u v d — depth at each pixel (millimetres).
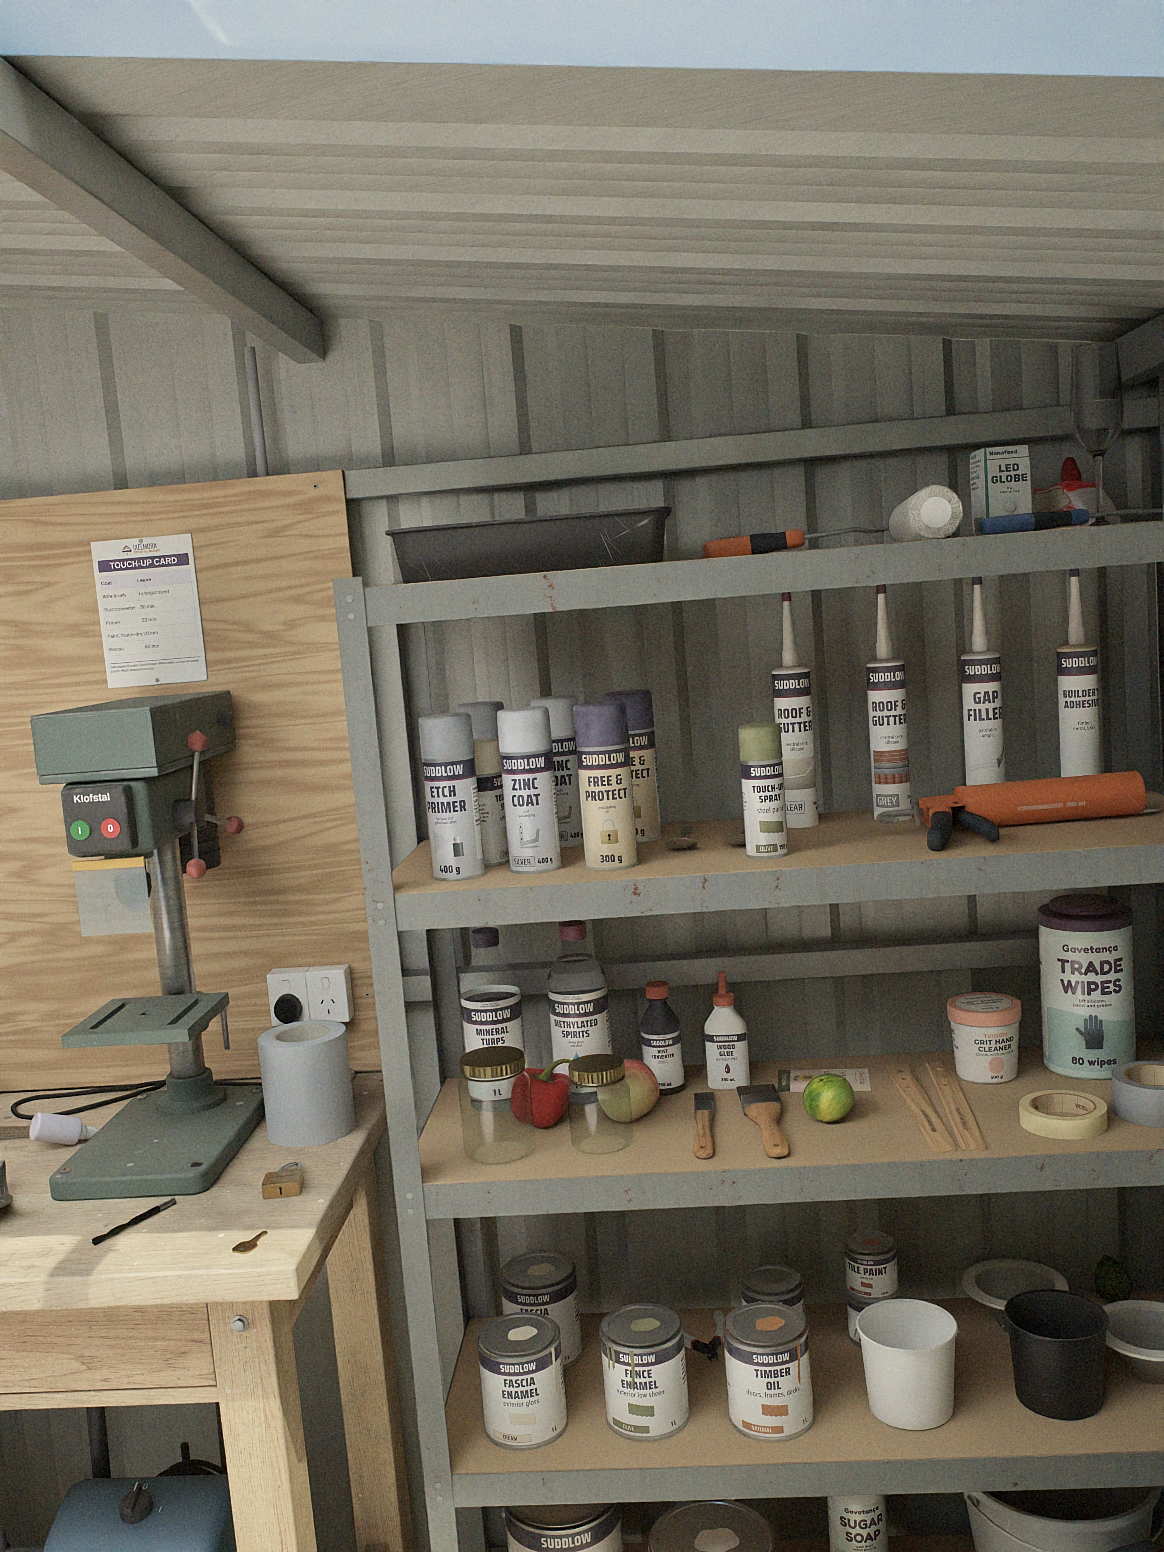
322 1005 1968
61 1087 2049
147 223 1263
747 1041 2023
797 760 1802
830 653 1954
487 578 1537
